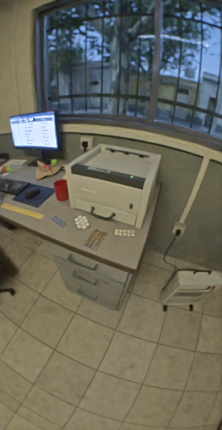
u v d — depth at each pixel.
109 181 0.593
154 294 1.186
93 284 0.770
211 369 0.664
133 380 0.706
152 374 0.727
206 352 0.780
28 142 1.063
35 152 1.280
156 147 0.879
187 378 0.659
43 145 1.034
